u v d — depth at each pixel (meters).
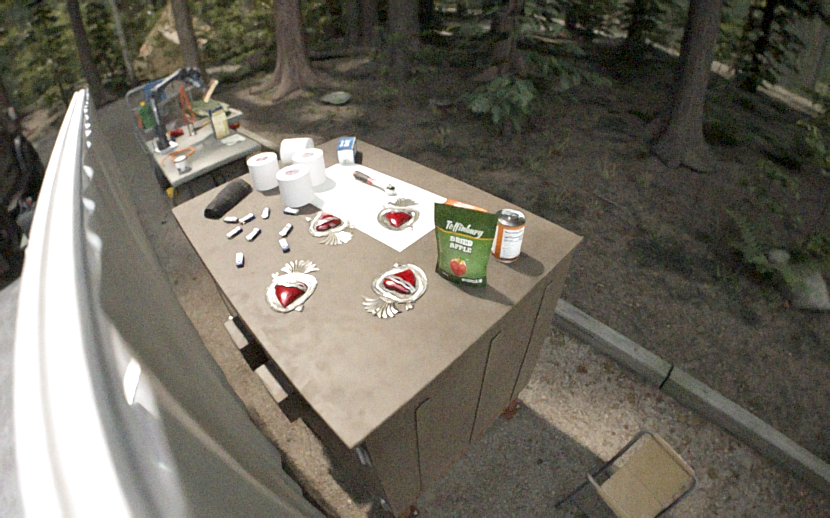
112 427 0.094
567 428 1.522
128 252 0.285
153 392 0.100
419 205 1.100
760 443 1.272
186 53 6.544
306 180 1.076
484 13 2.989
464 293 0.825
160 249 2.517
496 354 0.900
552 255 0.927
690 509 1.163
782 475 1.174
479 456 1.443
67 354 0.104
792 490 1.101
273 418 1.551
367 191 1.167
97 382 0.104
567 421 1.549
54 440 0.082
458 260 0.798
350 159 1.319
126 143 4.754
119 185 0.749
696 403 1.495
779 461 1.208
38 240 0.165
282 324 0.752
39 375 0.095
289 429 1.516
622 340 1.755
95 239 0.163
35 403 0.085
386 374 0.667
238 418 0.475
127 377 0.710
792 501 1.063
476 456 1.442
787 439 1.212
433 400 0.749
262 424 1.522
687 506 1.177
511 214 0.869
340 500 1.291
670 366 1.618
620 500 0.935
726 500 1.159
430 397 0.728
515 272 0.877
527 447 1.465
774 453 1.221
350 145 1.317
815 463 1.080
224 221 1.053
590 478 0.984
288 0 4.864
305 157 1.196
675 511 1.174
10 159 2.858
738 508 1.117
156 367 0.175
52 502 0.063
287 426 1.526
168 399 0.133
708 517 1.122
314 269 0.879
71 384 0.094
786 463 1.178
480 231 0.748
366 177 1.195
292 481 0.536
